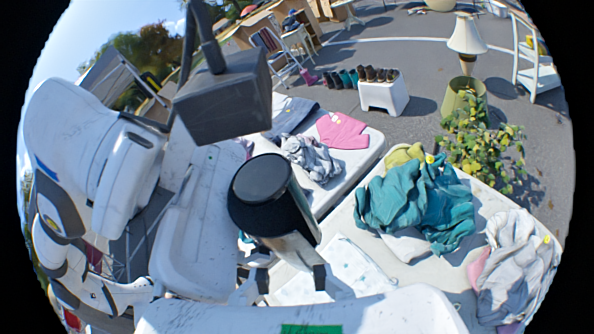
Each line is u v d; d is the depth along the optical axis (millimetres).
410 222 422
